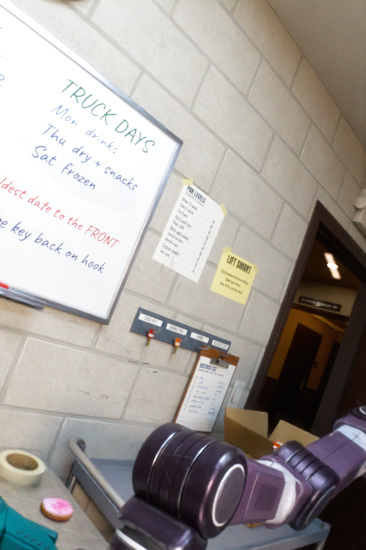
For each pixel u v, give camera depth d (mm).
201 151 1227
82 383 1070
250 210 1431
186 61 1131
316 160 1679
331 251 2129
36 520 692
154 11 1030
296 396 7183
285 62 1440
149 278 1171
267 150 1447
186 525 247
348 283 5396
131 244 1093
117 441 1185
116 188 1032
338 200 1861
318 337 7370
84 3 898
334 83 1607
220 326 1422
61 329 1004
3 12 771
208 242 1309
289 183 1570
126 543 240
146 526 248
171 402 1317
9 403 936
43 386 992
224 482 256
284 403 6928
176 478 258
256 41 1316
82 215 979
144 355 1205
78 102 921
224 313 1425
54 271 953
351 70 1495
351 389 2233
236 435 1155
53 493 810
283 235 1596
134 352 1177
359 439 649
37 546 572
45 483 838
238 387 1546
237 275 1435
